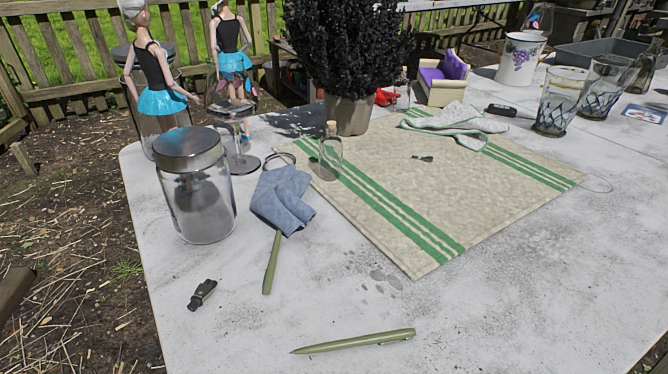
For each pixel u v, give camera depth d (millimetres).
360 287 422
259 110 2687
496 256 465
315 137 725
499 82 1027
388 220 514
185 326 377
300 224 470
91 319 1215
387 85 642
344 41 528
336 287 421
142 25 419
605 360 350
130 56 453
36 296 1288
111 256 1455
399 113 828
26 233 1560
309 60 615
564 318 389
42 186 1854
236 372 338
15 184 1866
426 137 730
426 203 548
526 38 1013
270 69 2866
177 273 436
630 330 377
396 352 356
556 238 494
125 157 663
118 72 3256
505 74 1007
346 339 357
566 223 520
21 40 2159
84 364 1086
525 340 367
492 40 4639
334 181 595
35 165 2023
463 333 374
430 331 375
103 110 2670
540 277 436
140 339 1158
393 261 451
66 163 2037
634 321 386
